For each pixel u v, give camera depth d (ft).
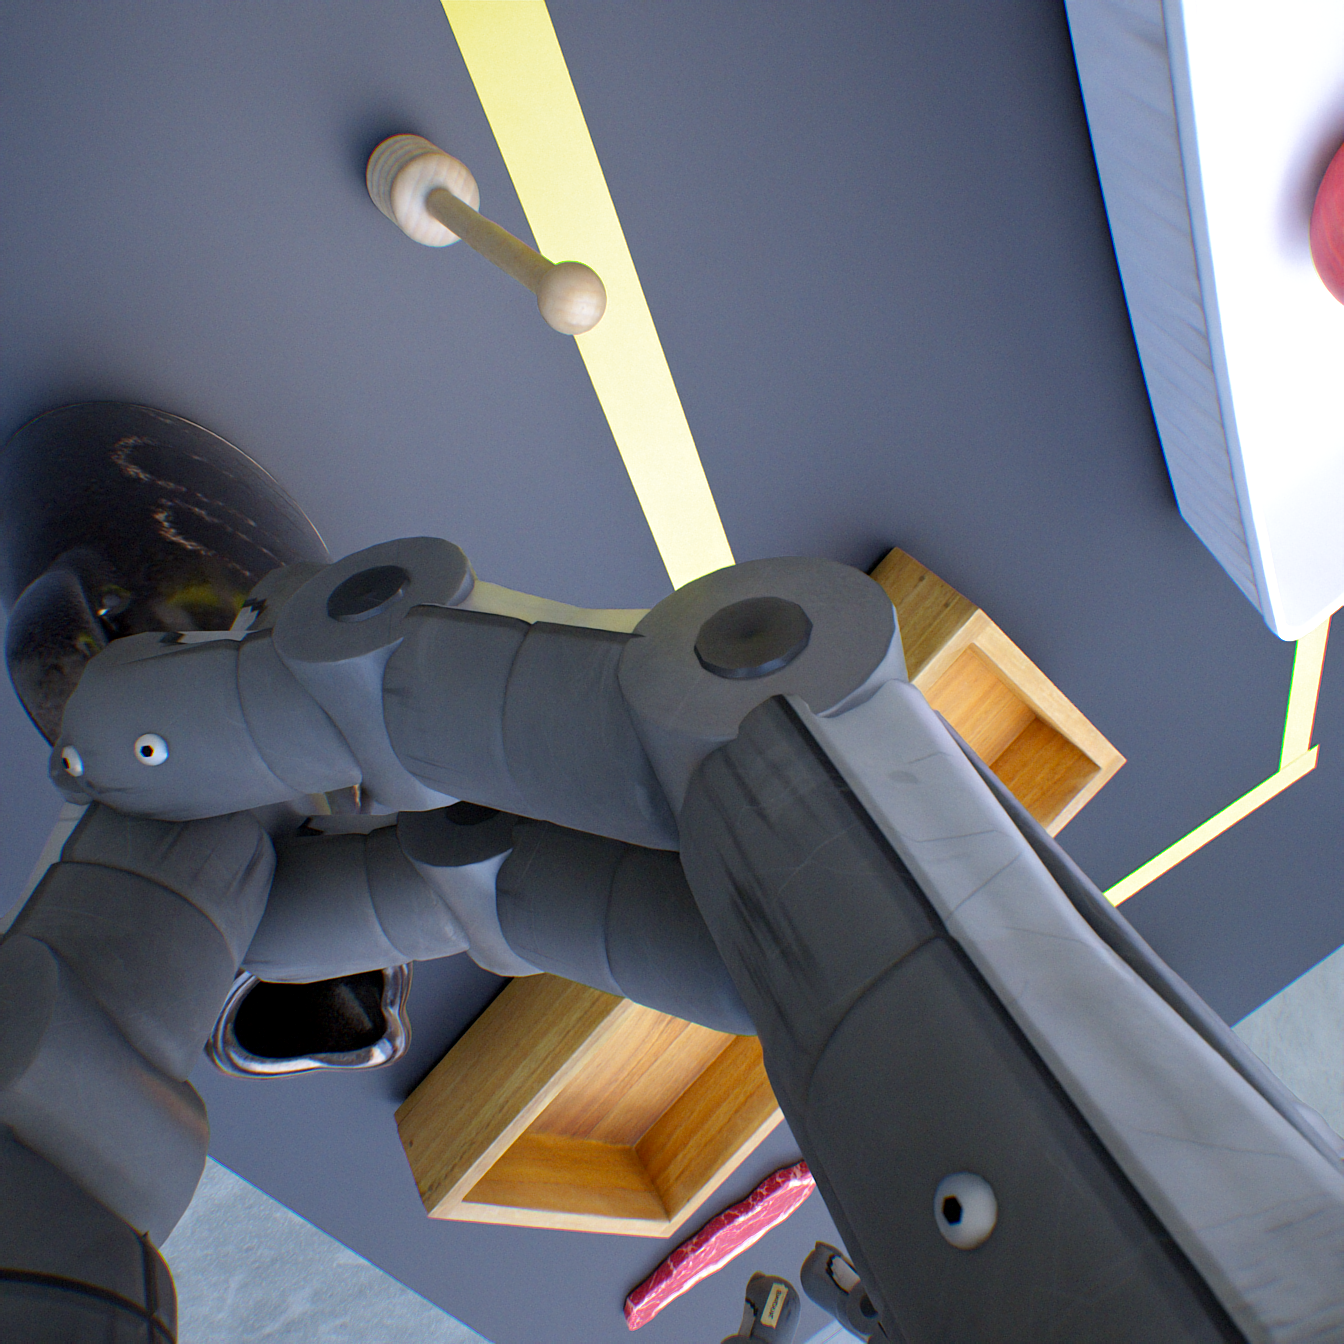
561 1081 1.370
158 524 0.761
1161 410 1.432
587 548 1.176
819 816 0.182
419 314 0.964
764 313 1.124
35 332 0.837
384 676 0.267
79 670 0.595
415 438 1.022
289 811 0.345
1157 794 2.068
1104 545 1.590
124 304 0.855
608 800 0.237
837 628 0.221
